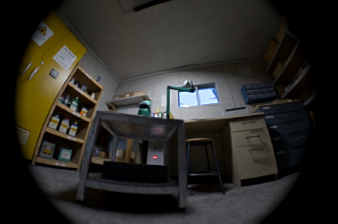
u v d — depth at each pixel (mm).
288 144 881
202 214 403
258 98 1566
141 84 2733
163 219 370
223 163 1416
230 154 1129
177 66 2564
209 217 365
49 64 960
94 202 441
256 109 1280
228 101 1865
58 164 984
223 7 1338
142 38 1938
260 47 1852
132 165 618
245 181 826
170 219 371
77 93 1553
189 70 2513
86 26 1605
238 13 1372
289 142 885
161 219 370
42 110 880
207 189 883
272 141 972
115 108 2540
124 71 2726
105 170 569
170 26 1725
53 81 1024
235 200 515
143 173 607
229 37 1799
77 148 1433
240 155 926
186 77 2427
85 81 1787
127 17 1562
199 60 2370
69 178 763
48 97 959
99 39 1889
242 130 1034
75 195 455
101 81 2398
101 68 2413
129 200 575
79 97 1661
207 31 1756
